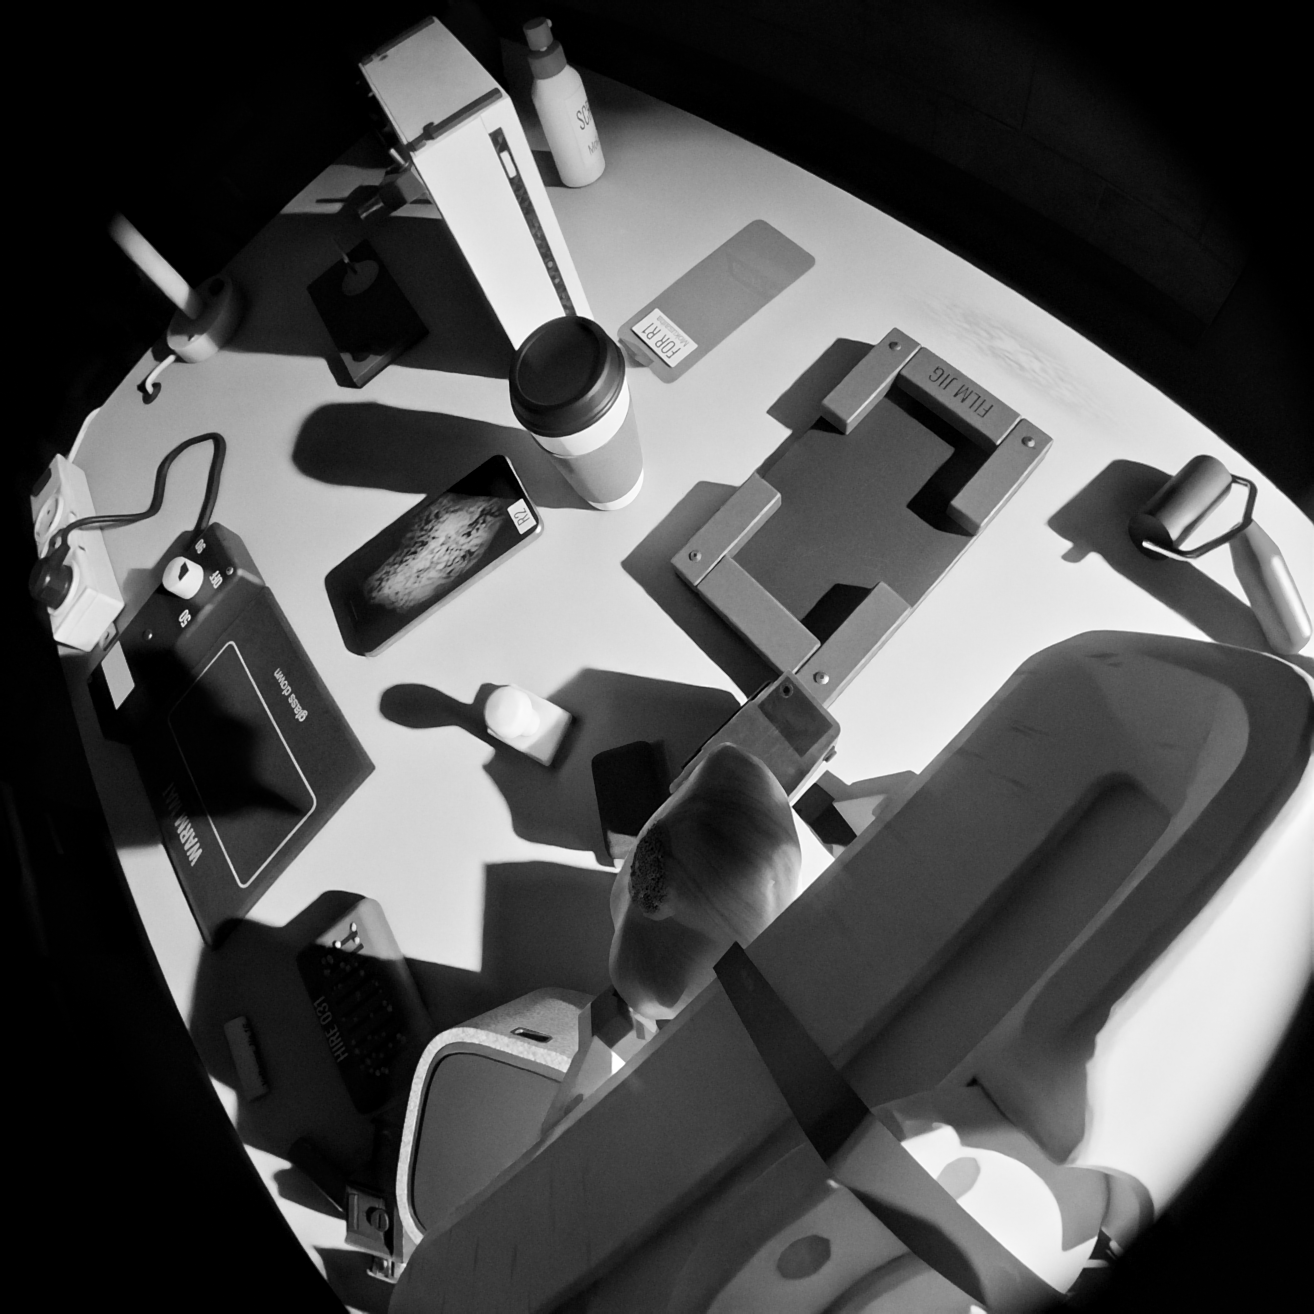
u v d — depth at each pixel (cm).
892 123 142.2
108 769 43.7
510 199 33.3
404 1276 11.0
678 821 15.4
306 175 205.5
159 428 53.7
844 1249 6.1
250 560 44.9
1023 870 9.0
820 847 32.6
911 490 36.5
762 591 35.1
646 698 36.7
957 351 39.2
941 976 8.8
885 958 9.5
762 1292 6.0
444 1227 11.6
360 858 37.4
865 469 37.4
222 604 42.6
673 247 46.3
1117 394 36.2
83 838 120.9
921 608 35.0
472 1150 22.4
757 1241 5.9
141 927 131.9
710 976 14.5
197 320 53.9
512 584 40.6
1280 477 110.0
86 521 43.5
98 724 45.2
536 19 39.4
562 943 33.7
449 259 51.1
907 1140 6.1
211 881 38.5
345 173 59.2
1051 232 130.2
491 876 35.5
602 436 32.8
